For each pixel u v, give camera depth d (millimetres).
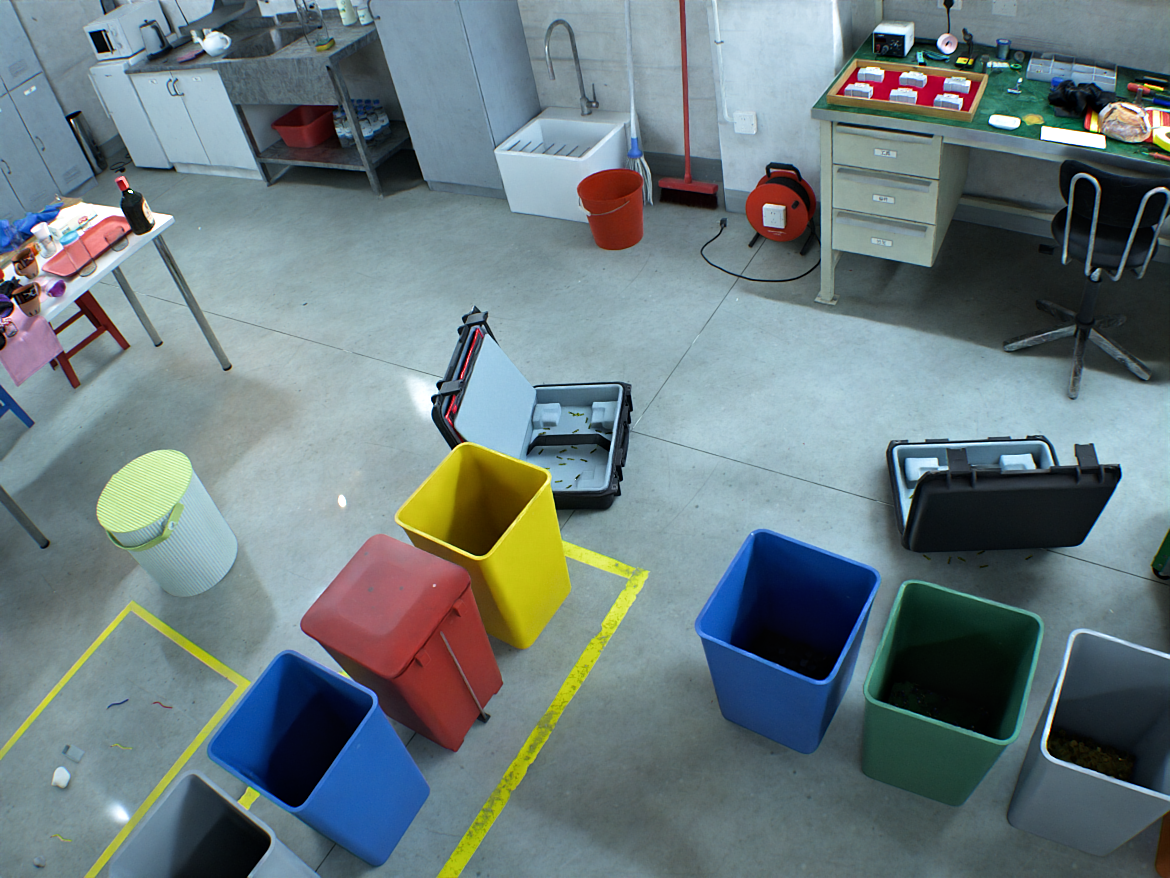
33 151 5001
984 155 3065
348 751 1619
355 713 1860
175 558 2442
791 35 2909
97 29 4720
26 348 2564
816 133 3143
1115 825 1426
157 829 1558
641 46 3525
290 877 1544
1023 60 2615
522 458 2704
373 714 1669
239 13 4381
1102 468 1765
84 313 3811
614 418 2736
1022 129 2262
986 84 2506
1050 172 2958
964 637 1730
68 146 5220
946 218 2800
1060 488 1801
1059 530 1956
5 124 4762
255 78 4098
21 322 2620
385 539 1962
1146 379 2502
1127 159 2088
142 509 2363
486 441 2501
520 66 3819
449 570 1863
